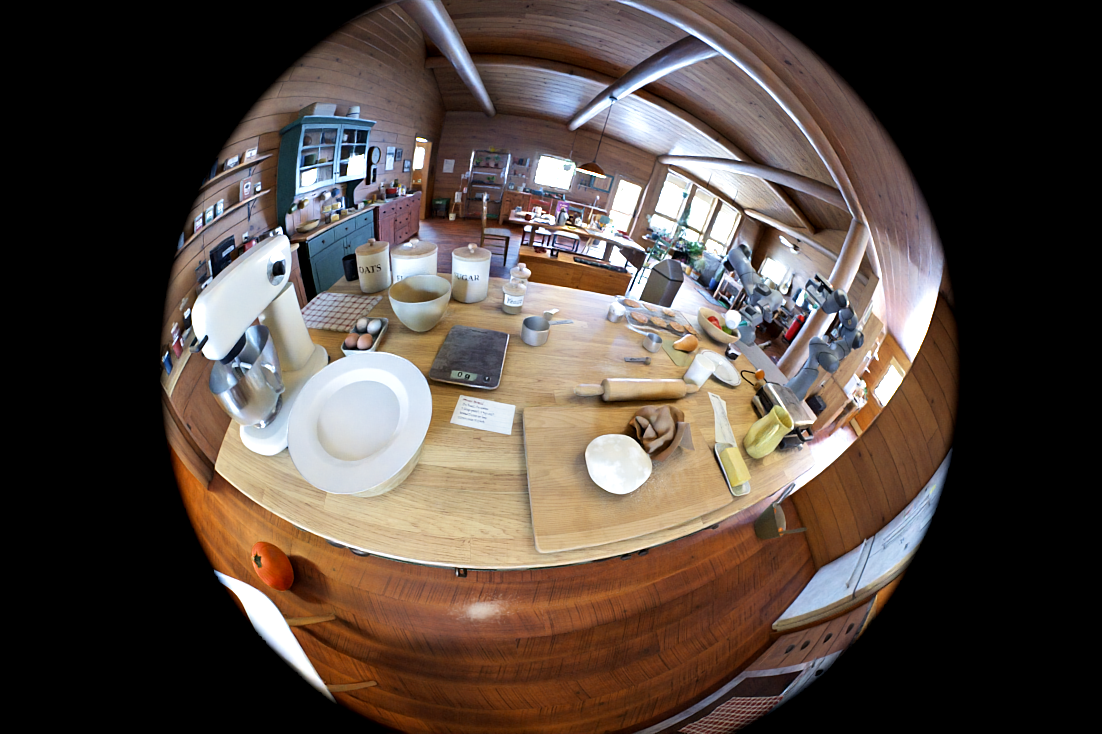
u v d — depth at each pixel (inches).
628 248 140.19
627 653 25.08
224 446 6.17
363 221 80.50
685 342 35.26
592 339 32.20
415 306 21.33
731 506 17.62
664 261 117.31
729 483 19.43
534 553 12.87
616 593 35.87
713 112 99.09
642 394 24.21
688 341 35.26
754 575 37.63
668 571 40.22
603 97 85.21
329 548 25.42
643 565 41.14
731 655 19.72
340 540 8.99
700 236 274.48
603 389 23.55
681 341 35.39
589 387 23.04
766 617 26.04
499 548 12.60
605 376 27.29
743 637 23.23
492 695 14.47
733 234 268.72
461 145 173.81
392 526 11.35
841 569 18.91
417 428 12.05
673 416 21.53
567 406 22.81
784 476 21.22
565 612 31.77
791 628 16.09
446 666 17.48
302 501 9.20
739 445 23.84
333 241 63.02
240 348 6.86
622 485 15.45
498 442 18.37
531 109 151.29
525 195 205.81
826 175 81.19
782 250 238.72
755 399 29.85
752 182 171.64
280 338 12.33
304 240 46.04
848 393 75.26
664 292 122.14
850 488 34.34
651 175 216.66
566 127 176.83
